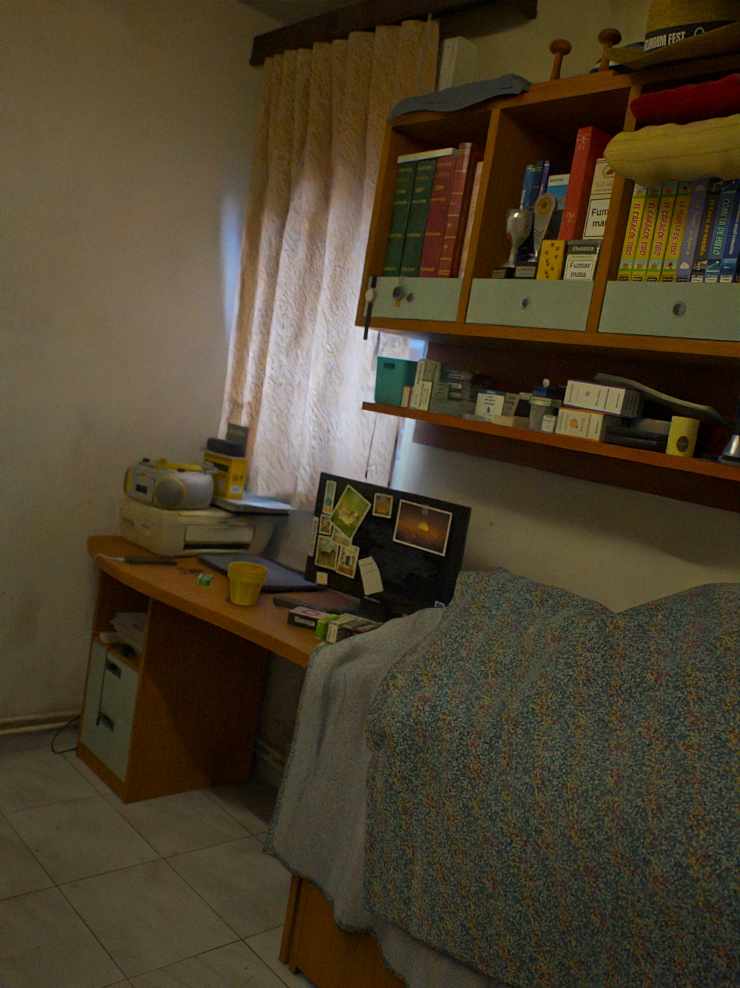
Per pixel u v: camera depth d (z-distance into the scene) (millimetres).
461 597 2020
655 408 1994
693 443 1740
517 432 2016
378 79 2525
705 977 1289
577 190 1961
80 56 2659
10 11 2512
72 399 2841
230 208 3079
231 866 2470
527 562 2265
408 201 2317
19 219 2633
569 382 1945
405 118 2283
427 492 2541
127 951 2051
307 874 1995
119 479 3000
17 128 2582
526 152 2129
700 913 1305
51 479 2846
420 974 1693
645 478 2005
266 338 2935
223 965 2056
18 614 2860
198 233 3018
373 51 2578
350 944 1916
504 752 1605
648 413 2007
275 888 2399
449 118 2175
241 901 2315
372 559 2355
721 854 1303
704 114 1625
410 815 1725
